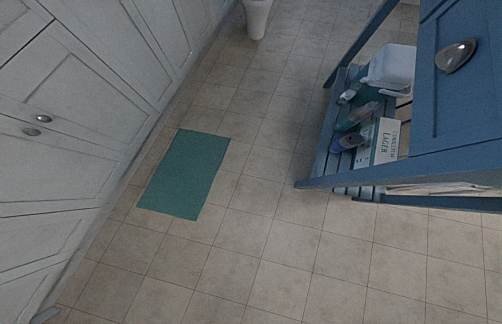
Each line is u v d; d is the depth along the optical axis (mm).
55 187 606
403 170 306
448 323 776
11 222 517
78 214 726
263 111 1176
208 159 1060
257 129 1131
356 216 936
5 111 425
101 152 723
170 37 868
